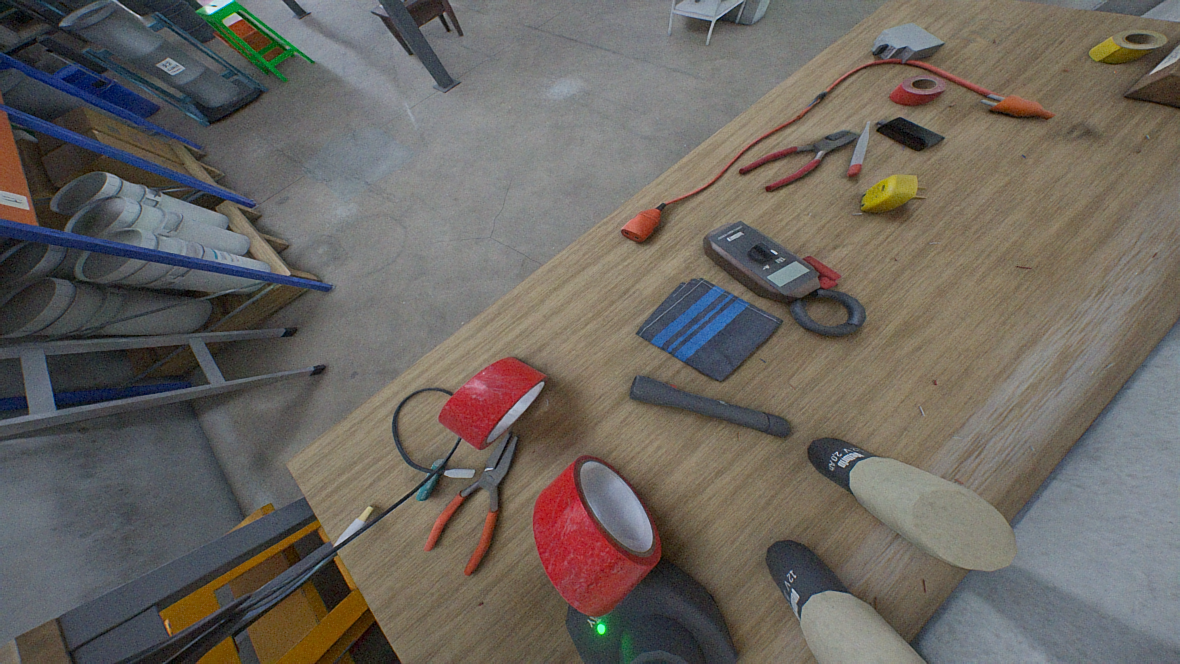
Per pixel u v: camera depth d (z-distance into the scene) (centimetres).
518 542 25.0
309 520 32.4
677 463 25.4
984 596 19.2
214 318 125.1
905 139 33.0
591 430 27.4
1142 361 23.1
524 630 22.8
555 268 34.7
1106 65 33.5
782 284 26.9
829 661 14.7
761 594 21.4
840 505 22.6
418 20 186.9
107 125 157.0
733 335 28.2
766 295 28.5
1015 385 23.7
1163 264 25.3
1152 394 21.5
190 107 220.6
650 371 28.6
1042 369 23.9
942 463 22.6
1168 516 16.9
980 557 14.3
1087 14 36.6
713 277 31.2
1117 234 26.7
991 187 30.2
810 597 17.4
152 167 133.4
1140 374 22.9
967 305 26.5
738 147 37.3
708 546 22.9
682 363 28.4
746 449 25.0
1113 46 32.6
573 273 34.1
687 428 26.2
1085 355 23.8
